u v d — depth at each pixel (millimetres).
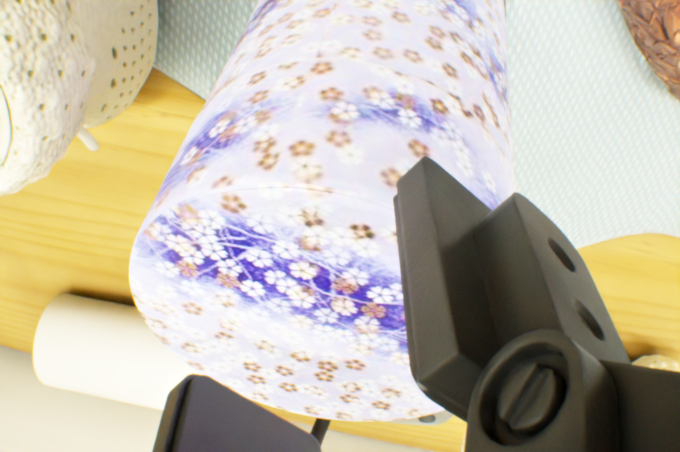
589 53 206
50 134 134
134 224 307
